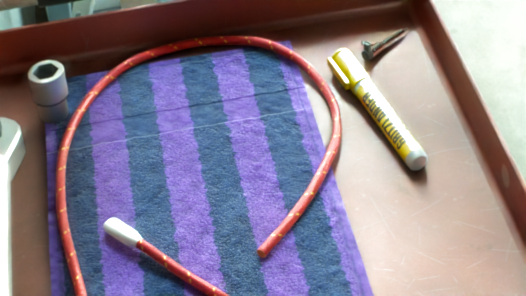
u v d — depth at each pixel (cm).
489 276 71.4
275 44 89.3
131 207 78.0
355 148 81.4
